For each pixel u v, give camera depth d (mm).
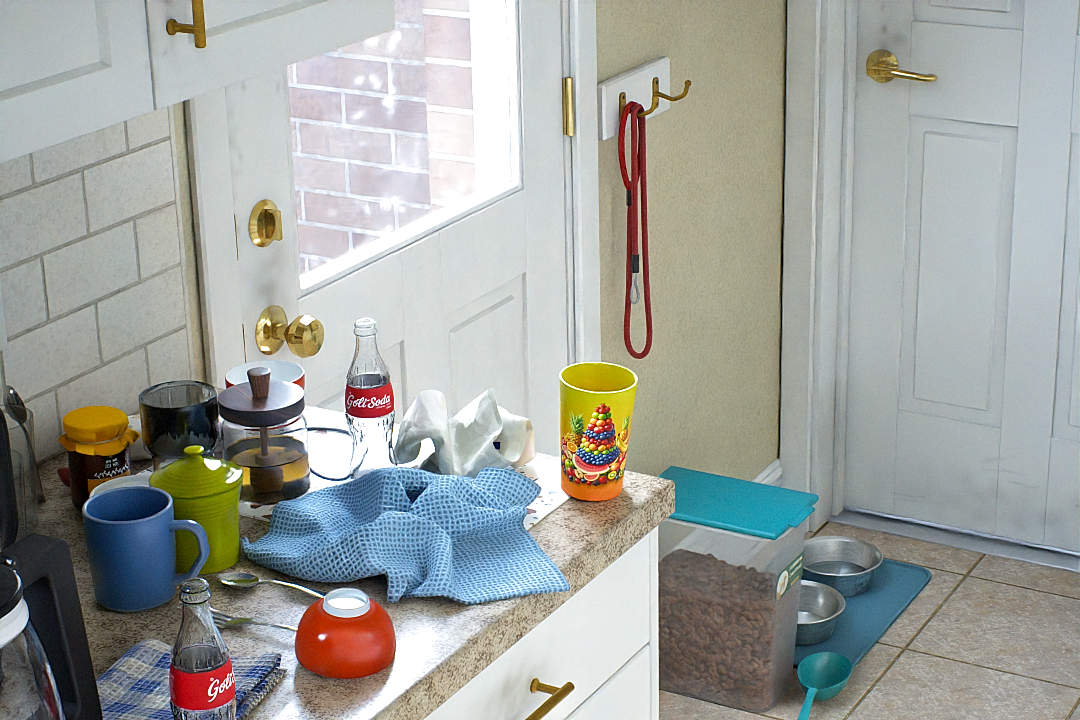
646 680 2278
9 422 2256
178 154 2445
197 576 2044
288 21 2048
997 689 3628
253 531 2138
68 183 2279
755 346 4026
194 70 1935
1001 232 3977
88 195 2310
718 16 3656
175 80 1914
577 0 3180
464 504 2065
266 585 2023
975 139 3939
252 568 2058
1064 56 3801
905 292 4116
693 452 3850
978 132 3938
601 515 2155
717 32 3663
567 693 2031
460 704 1926
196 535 1964
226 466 2051
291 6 2057
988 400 4097
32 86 1760
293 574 2024
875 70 3929
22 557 1580
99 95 1828
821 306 4073
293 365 2425
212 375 2546
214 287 2517
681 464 3812
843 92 4001
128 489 2009
